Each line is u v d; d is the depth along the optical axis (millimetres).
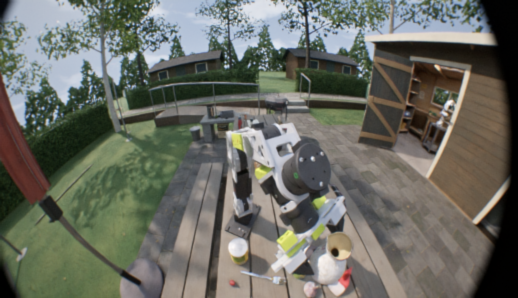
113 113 4035
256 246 560
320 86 6196
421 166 1578
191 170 2272
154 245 1131
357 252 429
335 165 2119
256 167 1011
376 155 2191
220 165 1609
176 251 763
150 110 5302
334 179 1263
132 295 607
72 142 2732
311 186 153
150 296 654
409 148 2192
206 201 1167
